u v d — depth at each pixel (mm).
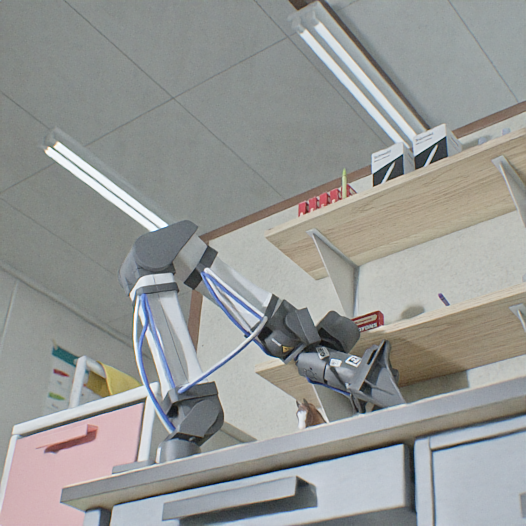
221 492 1008
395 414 907
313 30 3153
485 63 3454
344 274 1869
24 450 1565
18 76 3663
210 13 3330
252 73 3579
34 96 3759
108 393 2272
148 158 4063
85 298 5144
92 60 3567
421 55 3442
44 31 3448
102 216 4460
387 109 3405
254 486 982
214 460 1034
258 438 1843
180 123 3853
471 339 1509
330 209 1753
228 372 1999
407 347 1545
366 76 3291
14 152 4078
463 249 1752
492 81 3532
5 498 1530
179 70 3588
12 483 1539
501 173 1625
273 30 3383
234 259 2187
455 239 1777
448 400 875
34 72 3639
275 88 3643
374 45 3415
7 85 3711
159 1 3295
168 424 1220
